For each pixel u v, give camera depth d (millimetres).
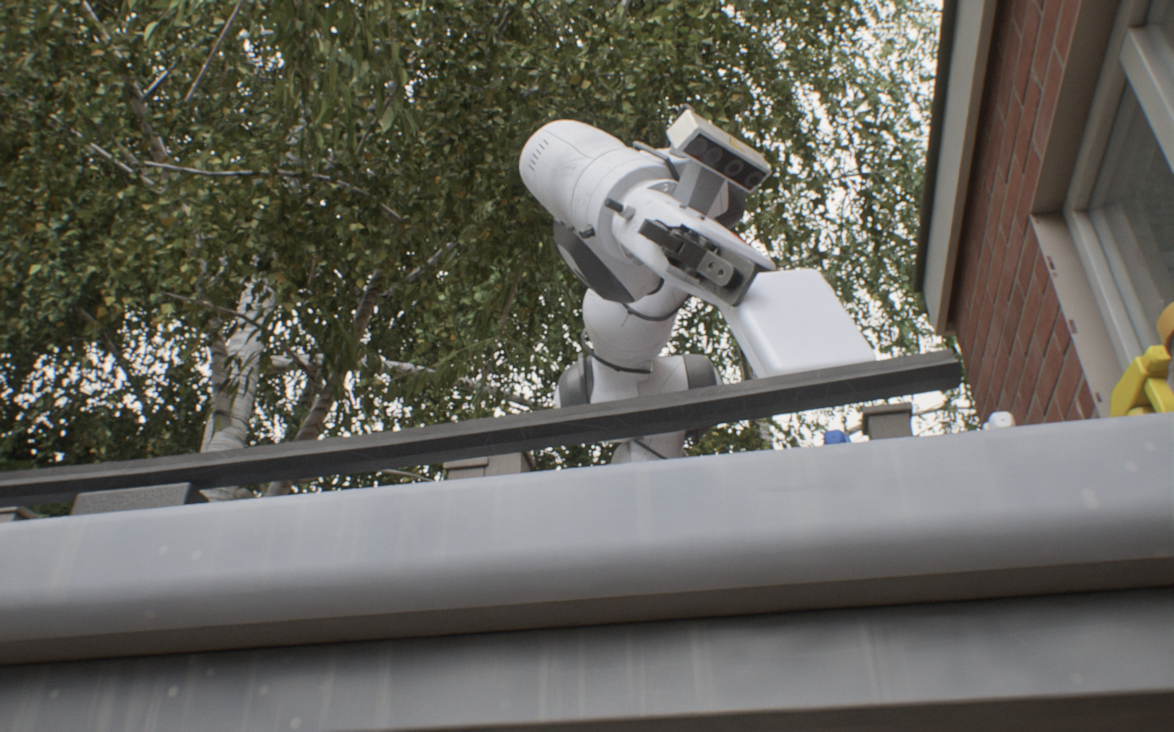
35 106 3874
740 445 6271
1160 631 295
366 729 327
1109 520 284
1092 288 1864
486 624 333
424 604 321
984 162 2303
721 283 673
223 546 337
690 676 315
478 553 317
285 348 4561
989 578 299
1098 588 305
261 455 379
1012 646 301
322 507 338
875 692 301
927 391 344
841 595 310
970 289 2600
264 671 345
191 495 372
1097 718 426
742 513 306
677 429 356
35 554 351
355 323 4641
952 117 2362
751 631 319
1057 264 1918
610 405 362
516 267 4375
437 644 338
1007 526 289
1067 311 1856
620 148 851
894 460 306
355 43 2949
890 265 7038
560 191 874
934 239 2748
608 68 3144
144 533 347
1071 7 1639
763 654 314
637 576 308
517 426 360
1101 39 1650
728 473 315
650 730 321
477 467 2690
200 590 331
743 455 319
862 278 5941
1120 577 298
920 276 2967
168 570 336
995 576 298
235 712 339
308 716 333
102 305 5212
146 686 351
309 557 328
